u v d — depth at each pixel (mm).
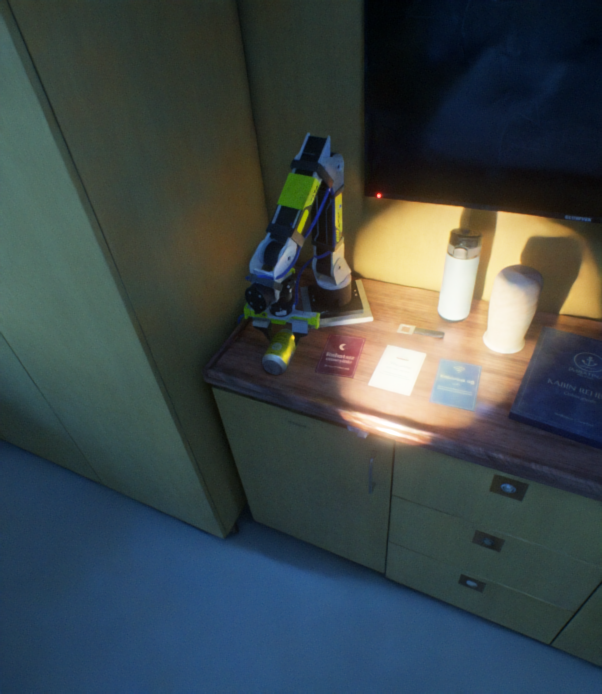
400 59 987
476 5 877
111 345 1168
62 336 1252
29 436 1991
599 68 860
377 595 1632
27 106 770
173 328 1196
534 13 849
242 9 1128
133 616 1662
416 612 1581
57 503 2023
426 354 1219
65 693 1514
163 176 1038
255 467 1485
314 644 1544
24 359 1468
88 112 835
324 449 1244
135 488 1821
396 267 1414
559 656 1453
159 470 1582
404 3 922
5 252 1100
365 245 1411
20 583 1787
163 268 1109
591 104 898
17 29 698
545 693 1391
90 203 887
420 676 1452
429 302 1367
